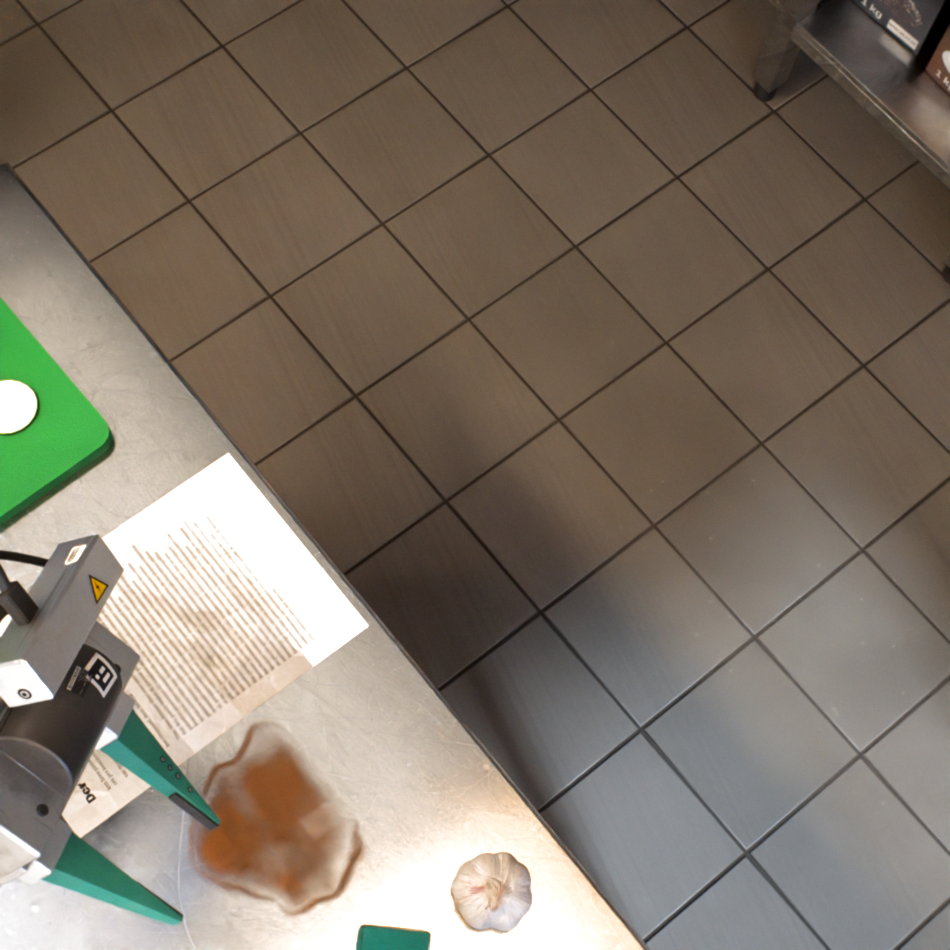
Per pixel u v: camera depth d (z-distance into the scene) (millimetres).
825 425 2051
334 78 2230
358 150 2183
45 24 2240
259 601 1003
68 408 1037
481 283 2108
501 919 902
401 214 2145
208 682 980
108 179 2142
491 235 2139
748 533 1984
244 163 2165
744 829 1834
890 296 2135
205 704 974
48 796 680
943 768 1876
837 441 2043
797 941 1787
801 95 2261
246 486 1034
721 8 2317
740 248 2153
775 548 1978
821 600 1953
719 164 2206
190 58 2230
